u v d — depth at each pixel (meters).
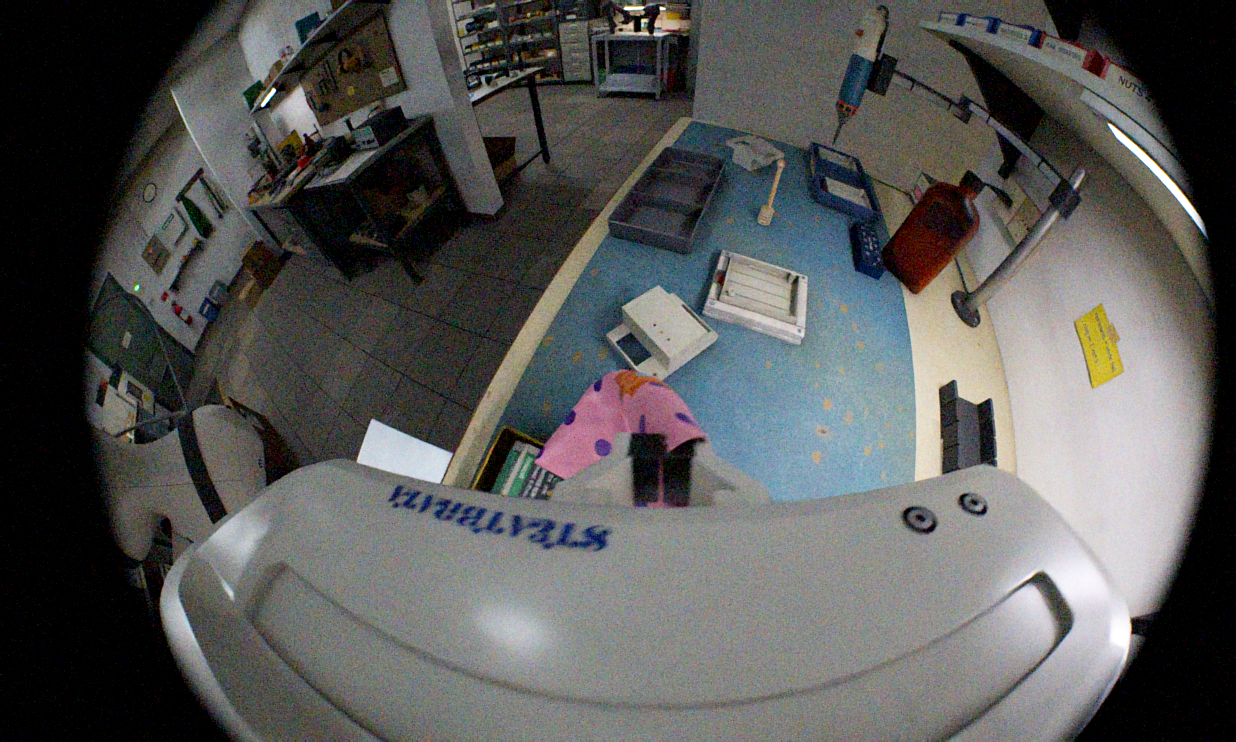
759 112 1.298
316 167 0.915
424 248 1.705
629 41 2.917
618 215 0.417
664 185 0.476
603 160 2.135
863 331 0.357
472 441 0.288
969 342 0.360
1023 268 0.301
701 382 0.321
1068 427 0.176
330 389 1.229
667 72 2.823
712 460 0.087
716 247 0.413
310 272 1.695
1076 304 0.179
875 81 0.260
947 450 0.270
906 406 0.309
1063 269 0.202
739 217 0.447
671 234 0.380
